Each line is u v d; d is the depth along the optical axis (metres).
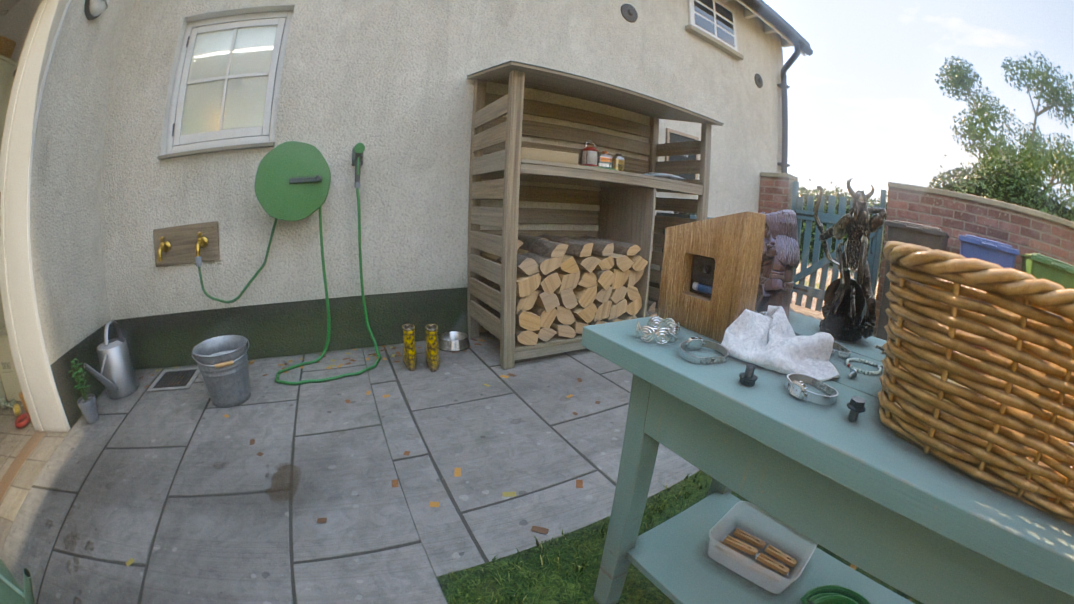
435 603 0.646
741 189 3.431
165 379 1.318
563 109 2.287
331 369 1.742
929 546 0.180
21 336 0.460
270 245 1.641
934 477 0.180
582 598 0.690
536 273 1.904
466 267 2.271
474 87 1.989
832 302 0.546
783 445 0.292
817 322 0.625
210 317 1.563
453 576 0.720
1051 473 0.080
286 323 1.805
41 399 0.545
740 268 0.465
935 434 0.200
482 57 1.985
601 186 2.520
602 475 1.138
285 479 0.939
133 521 0.526
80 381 0.758
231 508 0.755
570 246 2.069
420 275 2.142
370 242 1.956
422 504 0.958
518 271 1.973
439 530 0.870
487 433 1.347
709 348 0.480
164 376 1.339
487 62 2.008
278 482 0.918
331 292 1.904
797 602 0.439
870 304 0.474
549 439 1.332
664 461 1.205
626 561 0.628
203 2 1.050
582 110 2.354
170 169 1.268
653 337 0.489
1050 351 0.099
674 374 0.410
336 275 1.900
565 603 0.676
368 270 1.985
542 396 1.651
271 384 1.503
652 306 2.684
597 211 2.595
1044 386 0.103
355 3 1.531
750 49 3.137
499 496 1.026
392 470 1.084
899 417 0.240
